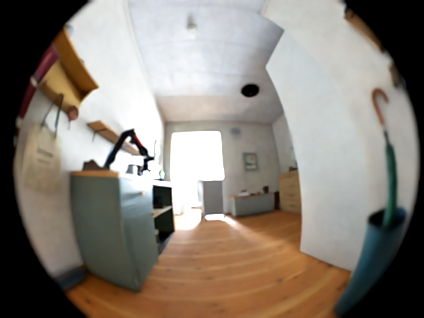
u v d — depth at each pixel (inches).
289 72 33.15
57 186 10.58
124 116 46.48
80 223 15.07
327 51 12.42
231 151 126.45
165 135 122.11
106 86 29.05
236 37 43.25
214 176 233.62
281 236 46.19
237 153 126.74
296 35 18.55
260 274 23.13
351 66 8.59
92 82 17.06
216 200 100.20
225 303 13.86
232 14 29.37
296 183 79.52
